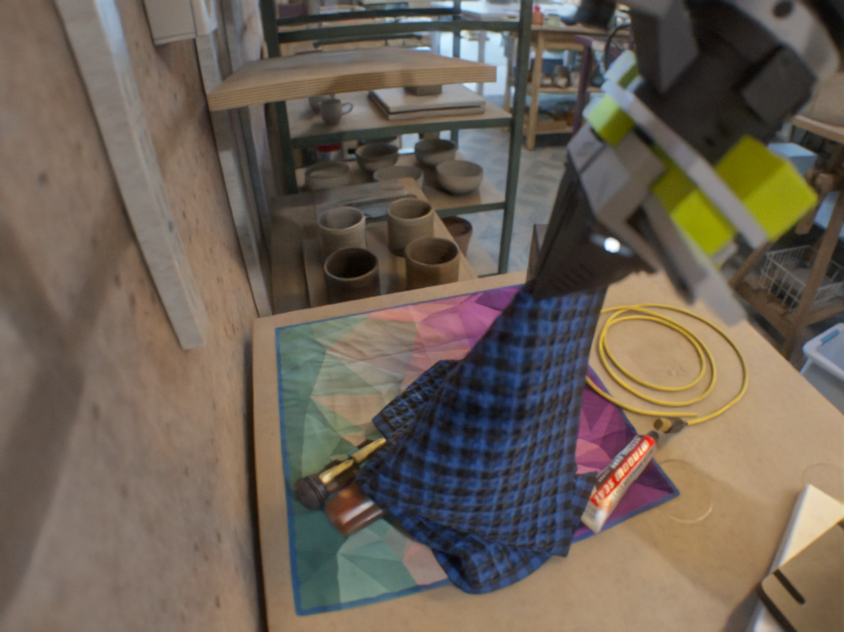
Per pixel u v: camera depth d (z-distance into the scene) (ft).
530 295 0.779
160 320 0.841
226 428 1.194
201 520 0.821
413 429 0.963
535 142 10.786
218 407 1.157
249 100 1.313
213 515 0.902
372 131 3.464
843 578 0.866
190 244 1.137
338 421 1.395
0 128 0.393
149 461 0.652
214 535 0.872
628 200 0.522
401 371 1.553
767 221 0.428
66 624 0.365
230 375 1.381
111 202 0.680
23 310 0.406
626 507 1.148
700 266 0.377
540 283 0.742
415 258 2.373
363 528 1.131
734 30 0.441
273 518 1.149
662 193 0.482
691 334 1.656
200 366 1.062
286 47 8.259
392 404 1.396
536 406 0.869
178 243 0.856
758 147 0.436
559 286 0.710
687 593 0.955
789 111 0.469
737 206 0.420
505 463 0.893
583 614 0.944
